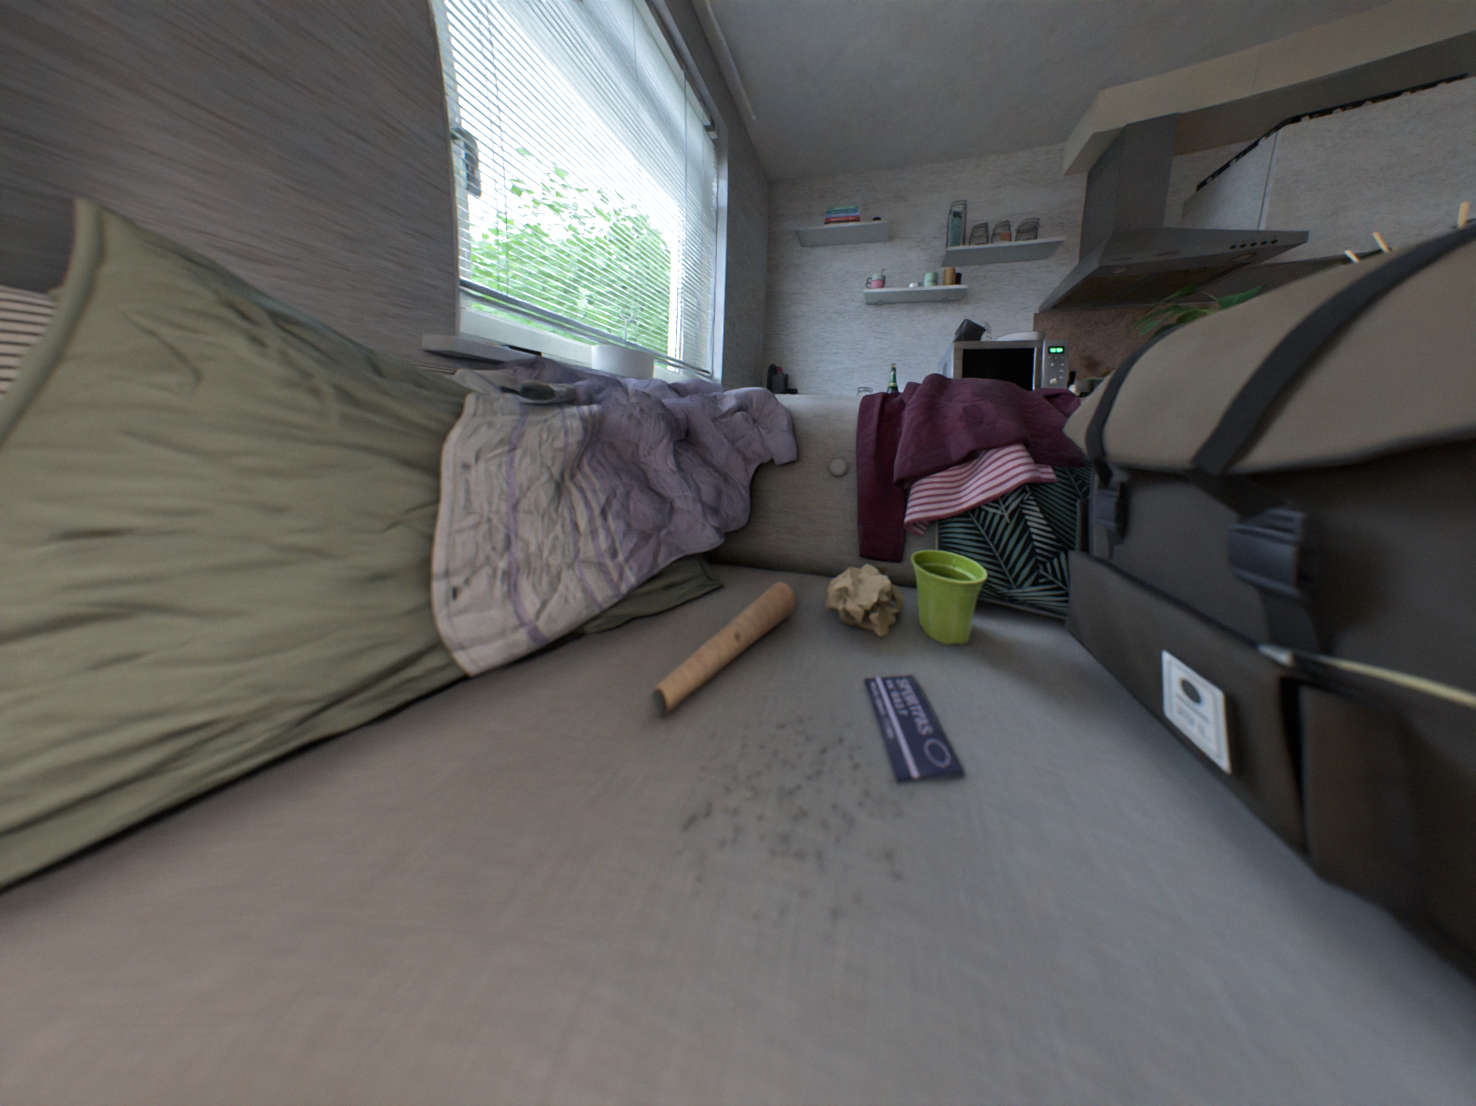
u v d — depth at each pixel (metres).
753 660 0.342
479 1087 0.165
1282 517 0.233
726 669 0.329
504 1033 0.170
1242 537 0.235
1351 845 0.203
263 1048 0.183
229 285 0.314
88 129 0.450
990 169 1.955
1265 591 0.232
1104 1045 0.168
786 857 0.202
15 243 0.424
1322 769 0.202
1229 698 0.225
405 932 0.196
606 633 0.385
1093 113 1.676
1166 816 0.244
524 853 0.212
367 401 0.308
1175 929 0.199
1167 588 0.296
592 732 0.271
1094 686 0.346
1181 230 1.514
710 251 1.627
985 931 0.186
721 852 0.205
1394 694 0.198
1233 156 1.772
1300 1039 0.182
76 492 0.261
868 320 2.060
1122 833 0.230
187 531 0.259
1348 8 1.515
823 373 2.104
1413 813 0.199
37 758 0.236
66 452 0.266
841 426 0.755
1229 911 0.210
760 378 2.149
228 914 0.214
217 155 0.497
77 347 0.288
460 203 0.798
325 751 0.285
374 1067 0.174
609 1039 0.165
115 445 0.266
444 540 0.294
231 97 0.509
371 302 0.581
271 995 0.191
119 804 0.246
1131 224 1.607
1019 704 0.312
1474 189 1.376
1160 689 0.266
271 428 0.277
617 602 0.382
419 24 0.660
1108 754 0.278
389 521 0.287
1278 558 0.219
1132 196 1.610
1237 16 1.476
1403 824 0.200
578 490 0.375
